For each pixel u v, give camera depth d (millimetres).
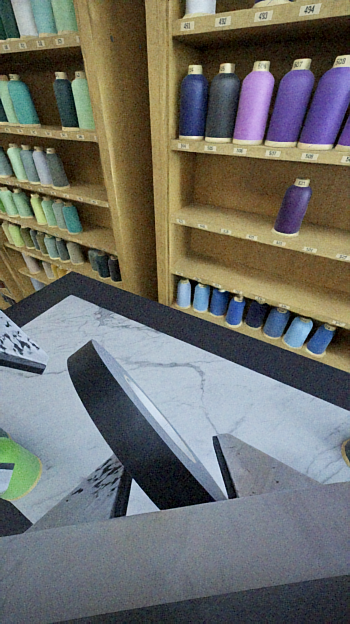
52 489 355
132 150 638
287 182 578
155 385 488
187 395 472
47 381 493
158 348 564
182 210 665
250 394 476
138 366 524
